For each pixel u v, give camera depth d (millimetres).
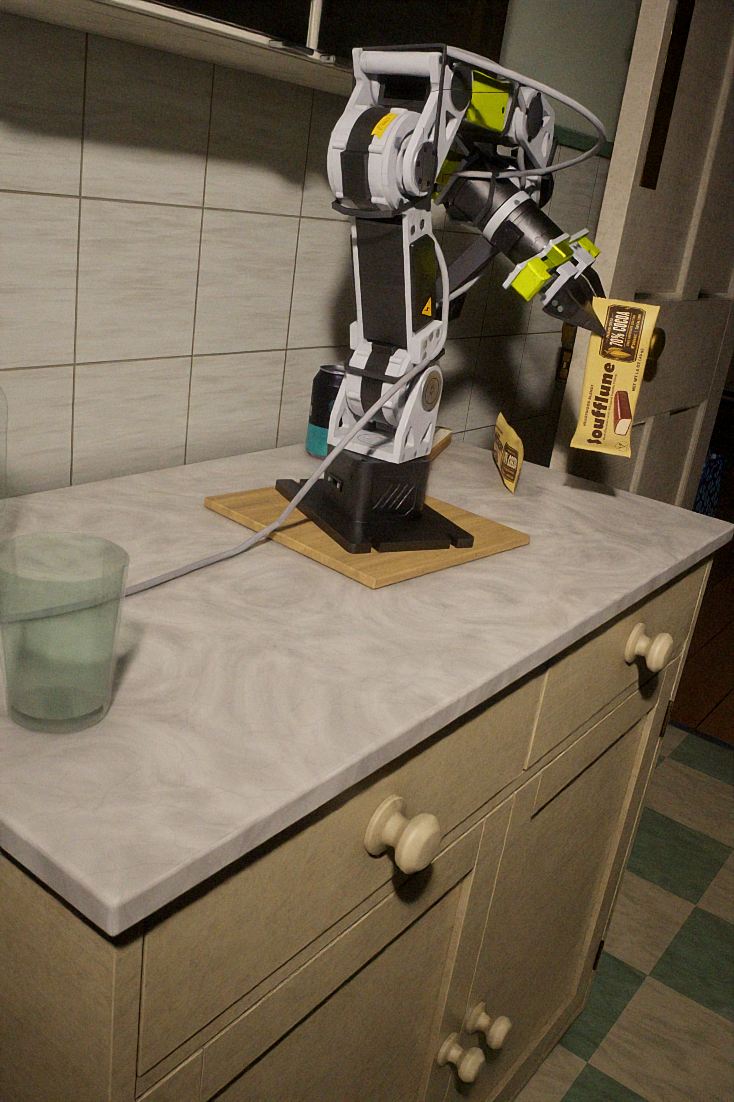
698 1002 1478
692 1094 1313
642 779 1191
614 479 1651
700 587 1113
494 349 1545
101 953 453
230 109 962
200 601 718
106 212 885
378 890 665
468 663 680
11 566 731
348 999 702
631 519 1068
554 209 1558
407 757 630
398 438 853
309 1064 684
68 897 437
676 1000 1477
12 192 804
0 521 815
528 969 1079
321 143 1081
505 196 914
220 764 524
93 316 911
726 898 1726
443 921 808
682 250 1582
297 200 1080
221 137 964
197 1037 533
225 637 668
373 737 571
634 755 1152
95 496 906
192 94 919
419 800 667
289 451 1145
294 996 612
